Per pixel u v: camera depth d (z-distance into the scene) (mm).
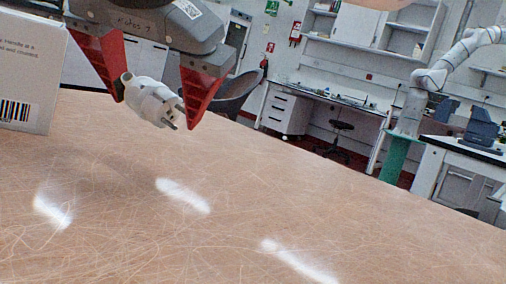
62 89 720
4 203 289
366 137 6099
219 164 534
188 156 530
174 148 549
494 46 5281
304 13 6394
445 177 4912
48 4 4732
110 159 438
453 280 378
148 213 336
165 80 6277
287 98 6101
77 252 256
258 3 7276
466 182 4789
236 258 303
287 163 648
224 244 320
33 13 4620
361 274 337
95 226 293
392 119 5447
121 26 350
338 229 423
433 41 5608
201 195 408
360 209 515
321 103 6502
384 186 683
